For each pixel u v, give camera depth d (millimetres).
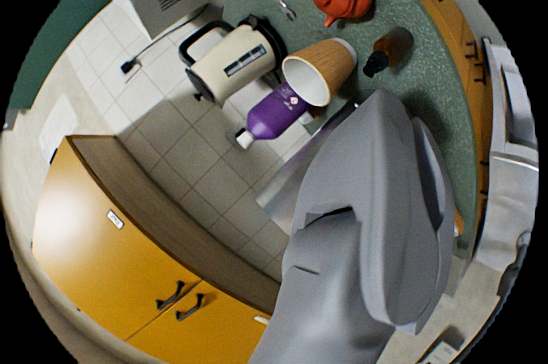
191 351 433
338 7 167
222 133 651
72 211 286
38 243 230
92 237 311
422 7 116
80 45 391
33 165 388
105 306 330
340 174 86
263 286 653
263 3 316
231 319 447
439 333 425
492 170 167
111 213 322
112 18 420
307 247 86
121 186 396
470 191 230
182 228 540
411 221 55
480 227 604
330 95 272
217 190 676
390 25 176
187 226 581
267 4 312
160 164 606
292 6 277
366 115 84
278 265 795
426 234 56
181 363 432
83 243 302
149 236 366
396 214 54
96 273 319
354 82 342
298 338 55
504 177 139
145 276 363
